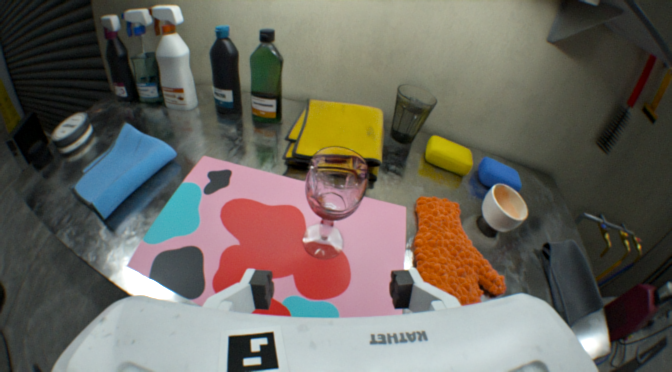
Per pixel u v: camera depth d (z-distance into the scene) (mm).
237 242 331
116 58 442
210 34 528
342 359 66
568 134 496
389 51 497
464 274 320
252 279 122
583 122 454
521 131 541
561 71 398
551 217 470
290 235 354
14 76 944
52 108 1169
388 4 424
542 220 457
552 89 436
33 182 293
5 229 733
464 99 531
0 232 688
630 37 198
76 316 701
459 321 78
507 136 564
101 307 798
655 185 441
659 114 295
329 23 477
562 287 325
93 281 868
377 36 479
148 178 361
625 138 415
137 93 554
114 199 299
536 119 504
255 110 516
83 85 942
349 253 348
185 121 507
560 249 369
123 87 505
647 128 350
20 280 614
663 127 306
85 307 757
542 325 64
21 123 1002
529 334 63
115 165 368
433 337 72
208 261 302
